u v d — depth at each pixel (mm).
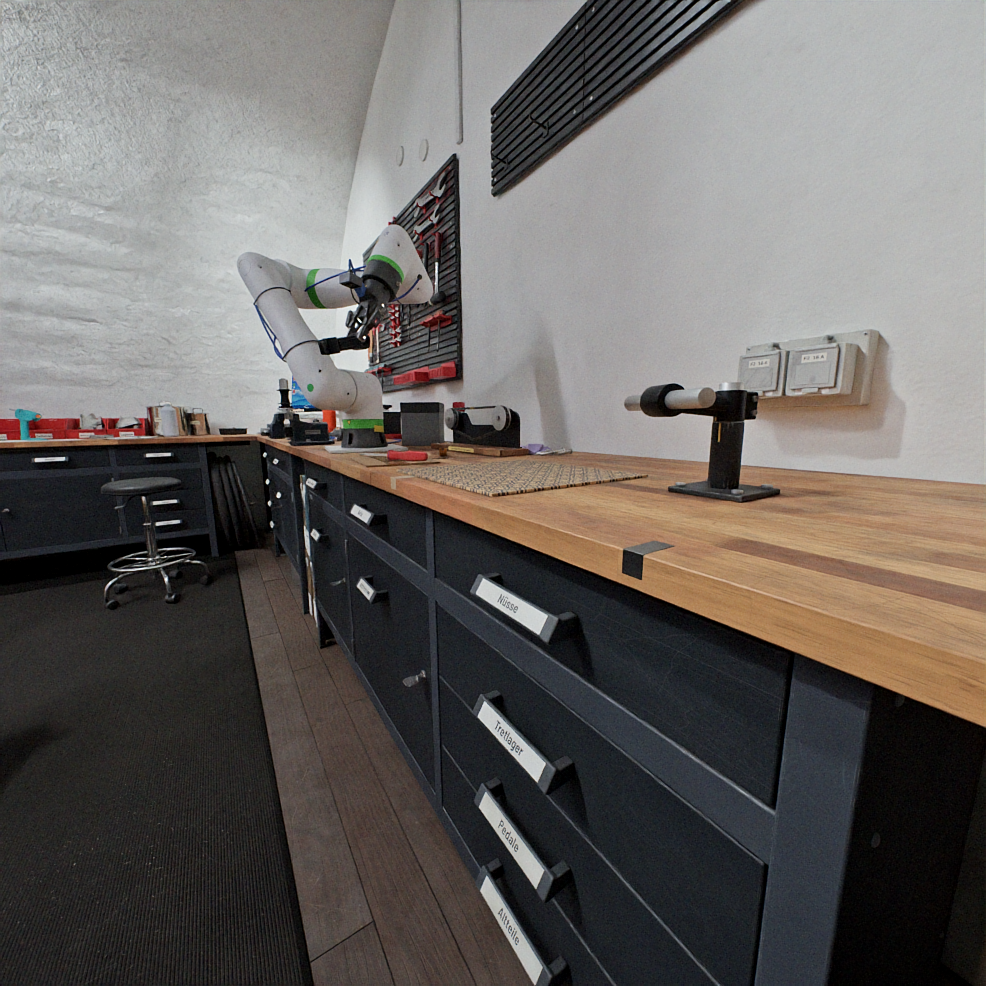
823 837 261
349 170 2828
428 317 1984
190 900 840
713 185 928
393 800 1062
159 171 2495
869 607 227
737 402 535
